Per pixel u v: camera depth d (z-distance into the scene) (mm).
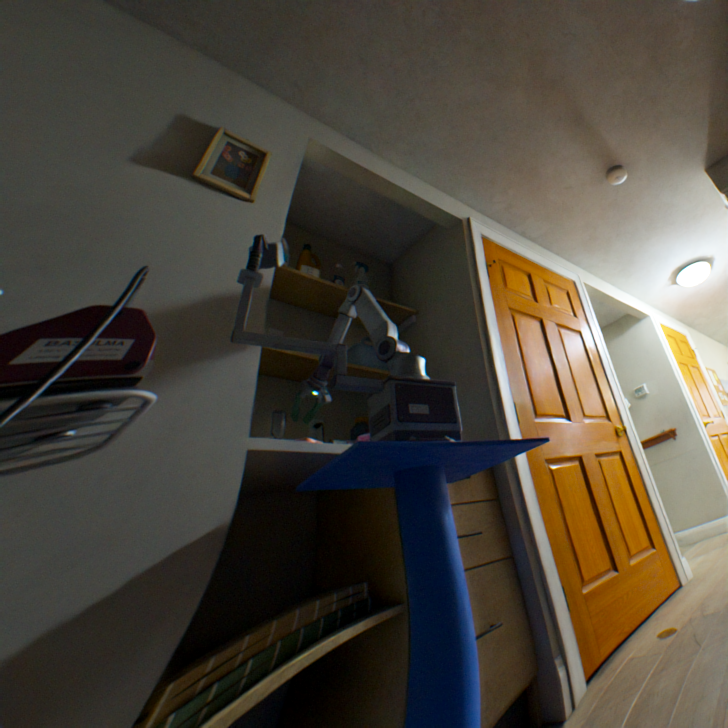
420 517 768
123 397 436
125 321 461
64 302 646
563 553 1313
